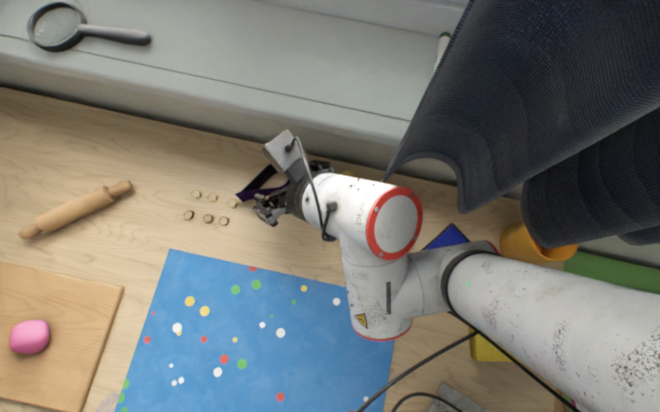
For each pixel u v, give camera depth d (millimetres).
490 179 333
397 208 341
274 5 526
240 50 505
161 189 617
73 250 588
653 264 865
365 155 631
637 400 140
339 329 555
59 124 649
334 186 391
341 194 371
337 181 398
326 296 568
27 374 528
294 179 456
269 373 538
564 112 224
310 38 511
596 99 196
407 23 501
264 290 570
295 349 547
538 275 240
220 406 526
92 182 620
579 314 183
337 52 505
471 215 608
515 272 262
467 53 255
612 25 184
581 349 172
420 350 551
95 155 633
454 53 240
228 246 592
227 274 577
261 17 520
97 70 495
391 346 549
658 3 159
